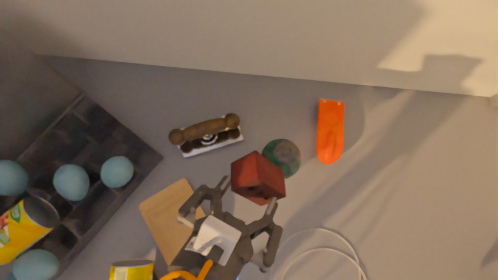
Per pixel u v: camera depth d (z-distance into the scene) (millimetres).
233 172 401
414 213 588
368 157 619
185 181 593
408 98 654
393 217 586
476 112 645
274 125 638
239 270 304
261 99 654
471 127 636
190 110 647
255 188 386
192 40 557
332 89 660
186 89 661
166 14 488
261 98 655
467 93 649
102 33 567
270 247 337
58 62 680
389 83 642
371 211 589
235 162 409
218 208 353
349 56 554
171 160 617
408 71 584
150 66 676
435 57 527
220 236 247
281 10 448
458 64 541
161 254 568
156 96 656
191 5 459
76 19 530
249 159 392
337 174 609
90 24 541
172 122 640
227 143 607
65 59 682
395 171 611
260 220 362
